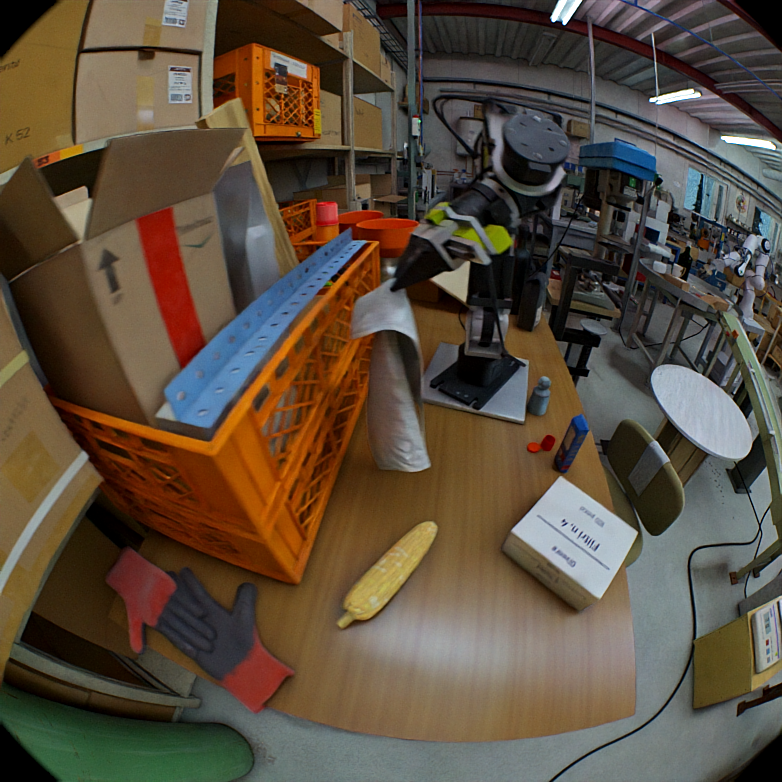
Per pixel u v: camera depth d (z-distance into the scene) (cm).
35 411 18.3
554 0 121.9
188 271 29.2
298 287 45.6
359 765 51.2
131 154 13.6
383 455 44.8
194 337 32.1
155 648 28.0
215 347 28.5
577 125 363.3
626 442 84.4
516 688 27.6
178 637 28.8
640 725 44.7
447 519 49.4
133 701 35.8
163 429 25.8
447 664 31.5
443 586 40.7
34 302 19.5
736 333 109.3
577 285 111.9
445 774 47.8
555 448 60.0
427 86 402.9
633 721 47.5
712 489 120.9
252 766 43.9
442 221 31.0
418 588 40.6
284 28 57.6
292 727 60.7
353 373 59.8
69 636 42.3
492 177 30.2
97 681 27.7
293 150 94.9
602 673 26.4
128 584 33.7
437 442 62.3
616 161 62.8
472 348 69.5
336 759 52.5
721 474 127.1
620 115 336.3
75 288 17.6
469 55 344.6
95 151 28.3
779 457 71.1
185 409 24.8
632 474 81.2
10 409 15.1
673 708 44.0
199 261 30.5
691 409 100.4
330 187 161.4
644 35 114.1
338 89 158.3
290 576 37.4
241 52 43.4
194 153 20.4
